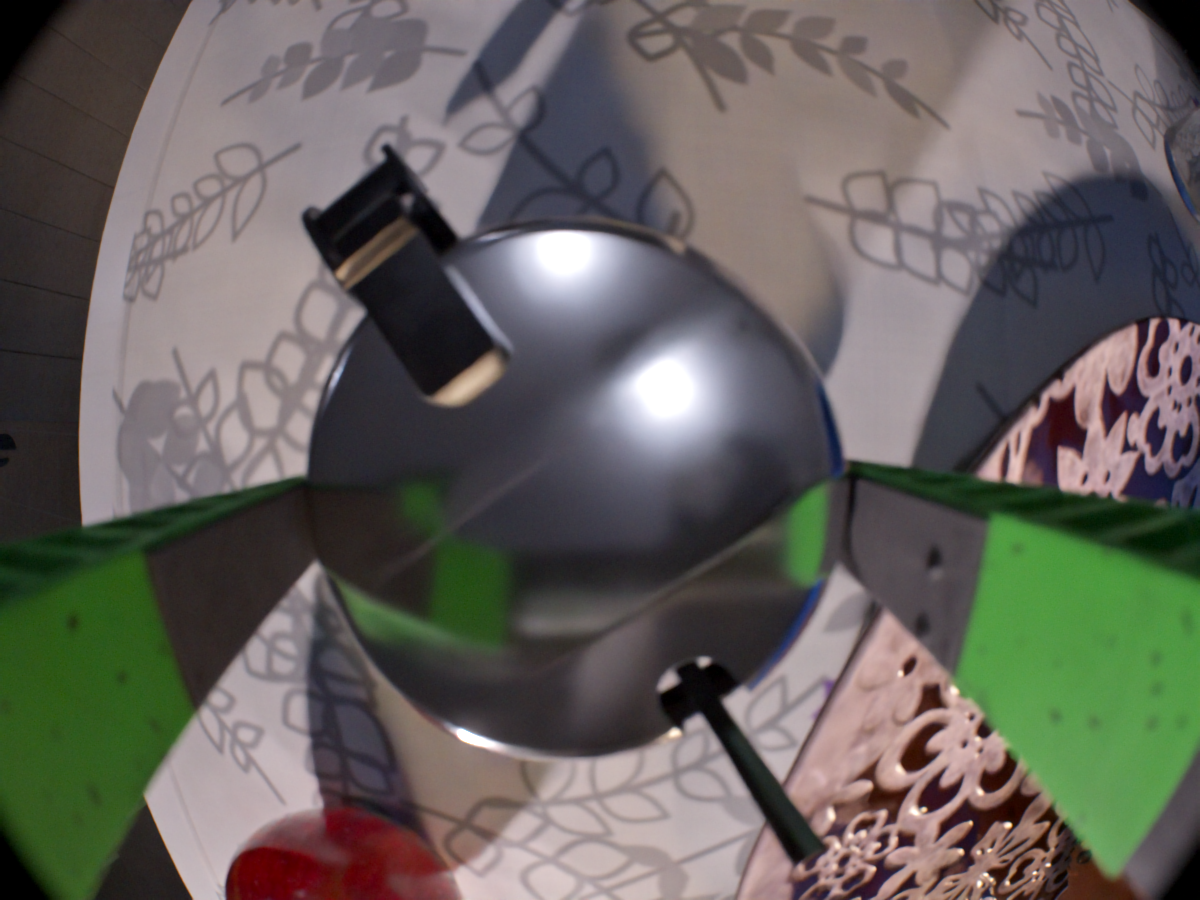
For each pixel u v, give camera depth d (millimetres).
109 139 502
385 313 75
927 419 136
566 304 81
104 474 149
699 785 142
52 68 307
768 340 79
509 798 144
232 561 62
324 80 138
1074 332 133
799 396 77
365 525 83
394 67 138
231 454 143
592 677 78
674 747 142
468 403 82
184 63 143
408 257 75
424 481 82
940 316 135
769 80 134
